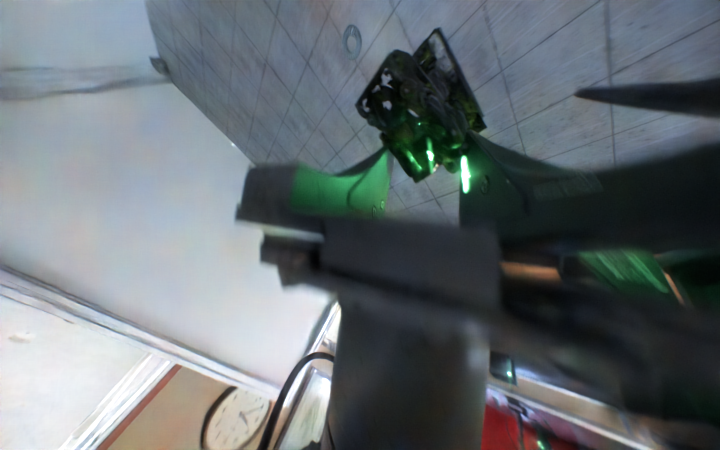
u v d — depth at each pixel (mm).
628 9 167
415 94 79
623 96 62
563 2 179
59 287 337
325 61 312
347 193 64
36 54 345
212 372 432
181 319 436
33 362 1450
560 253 54
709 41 161
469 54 232
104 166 409
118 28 394
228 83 444
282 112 432
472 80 247
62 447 1062
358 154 418
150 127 480
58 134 376
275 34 318
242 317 522
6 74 336
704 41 162
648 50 177
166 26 408
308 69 335
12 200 325
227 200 566
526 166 53
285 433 896
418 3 221
